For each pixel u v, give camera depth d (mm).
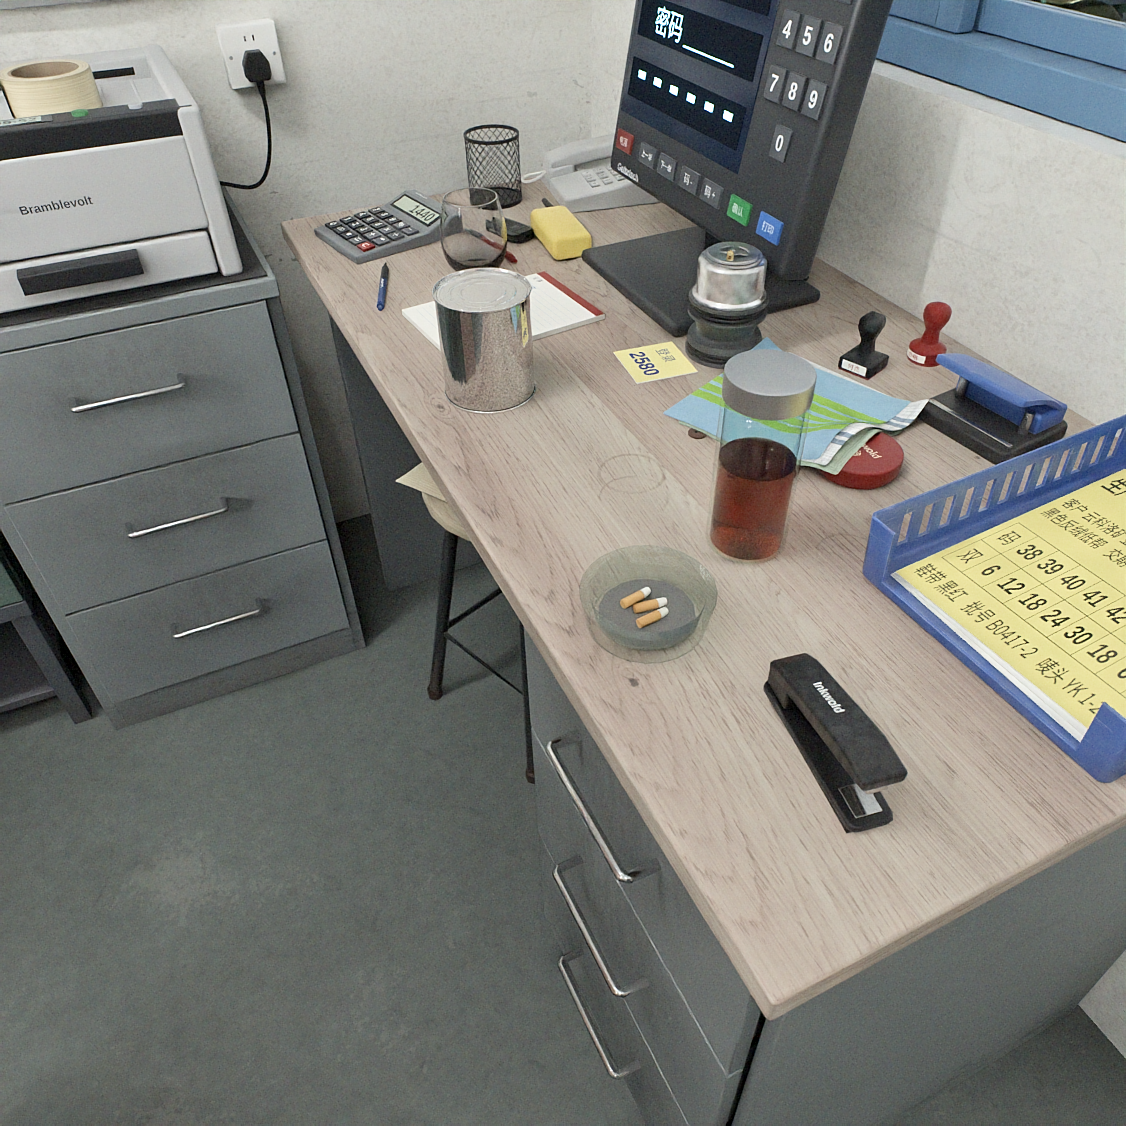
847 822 588
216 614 1533
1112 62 902
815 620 735
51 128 1046
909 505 750
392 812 1482
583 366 1044
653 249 1243
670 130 1131
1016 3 975
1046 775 622
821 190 950
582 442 929
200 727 1617
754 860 577
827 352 1062
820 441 877
